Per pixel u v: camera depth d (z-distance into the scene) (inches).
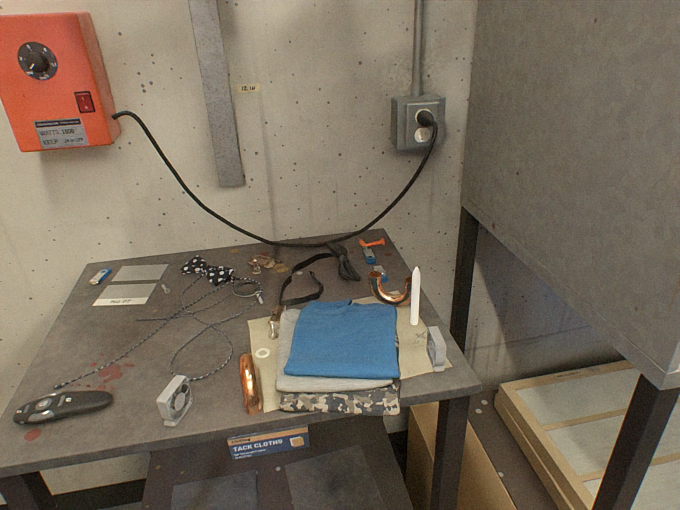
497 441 51.38
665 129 21.70
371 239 43.31
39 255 41.21
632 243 24.53
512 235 36.46
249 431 25.45
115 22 34.11
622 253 25.32
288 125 39.86
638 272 24.38
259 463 47.40
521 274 52.26
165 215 41.59
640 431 25.66
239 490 44.78
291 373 26.67
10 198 38.52
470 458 47.37
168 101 37.25
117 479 55.69
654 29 21.61
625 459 27.11
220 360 29.69
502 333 56.01
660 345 23.56
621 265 25.50
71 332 32.84
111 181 39.36
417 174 37.39
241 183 39.88
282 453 48.32
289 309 33.41
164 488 45.39
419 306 33.89
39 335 44.88
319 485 44.91
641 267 24.14
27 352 45.50
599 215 26.69
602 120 25.54
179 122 38.15
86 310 35.12
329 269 38.92
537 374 60.61
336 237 43.94
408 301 32.99
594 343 59.82
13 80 31.61
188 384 26.06
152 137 36.39
